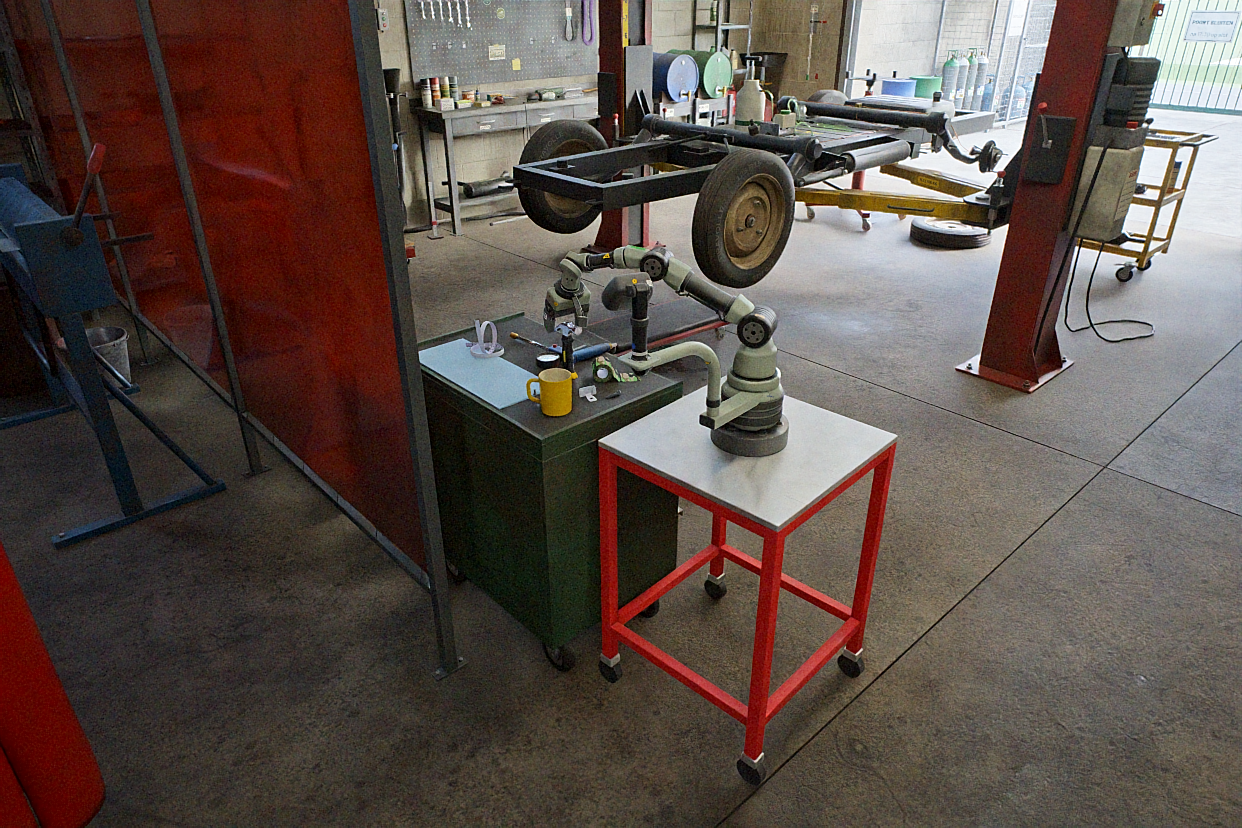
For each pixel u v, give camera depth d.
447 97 6.135
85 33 4.660
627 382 2.115
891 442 1.882
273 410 3.480
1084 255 5.735
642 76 5.322
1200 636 2.363
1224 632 2.378
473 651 2.321
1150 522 2.868
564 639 2.125
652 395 2.035
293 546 2.763
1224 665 2.262
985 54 11.761
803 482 1.720
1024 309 3.786
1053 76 3.397
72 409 3.663
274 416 3.489
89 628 2.410
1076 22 3.276
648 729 2.074
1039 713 2.115
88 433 3.476
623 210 5.640
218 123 5.278
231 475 3.170
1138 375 3.956
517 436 1.899
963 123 5.041
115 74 4.299
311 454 3.010
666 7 7.452
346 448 3.048
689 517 2.906
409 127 6.167
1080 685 2.199
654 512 2.206
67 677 2.238
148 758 2.001
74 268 2.515
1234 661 2.275
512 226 6.498
